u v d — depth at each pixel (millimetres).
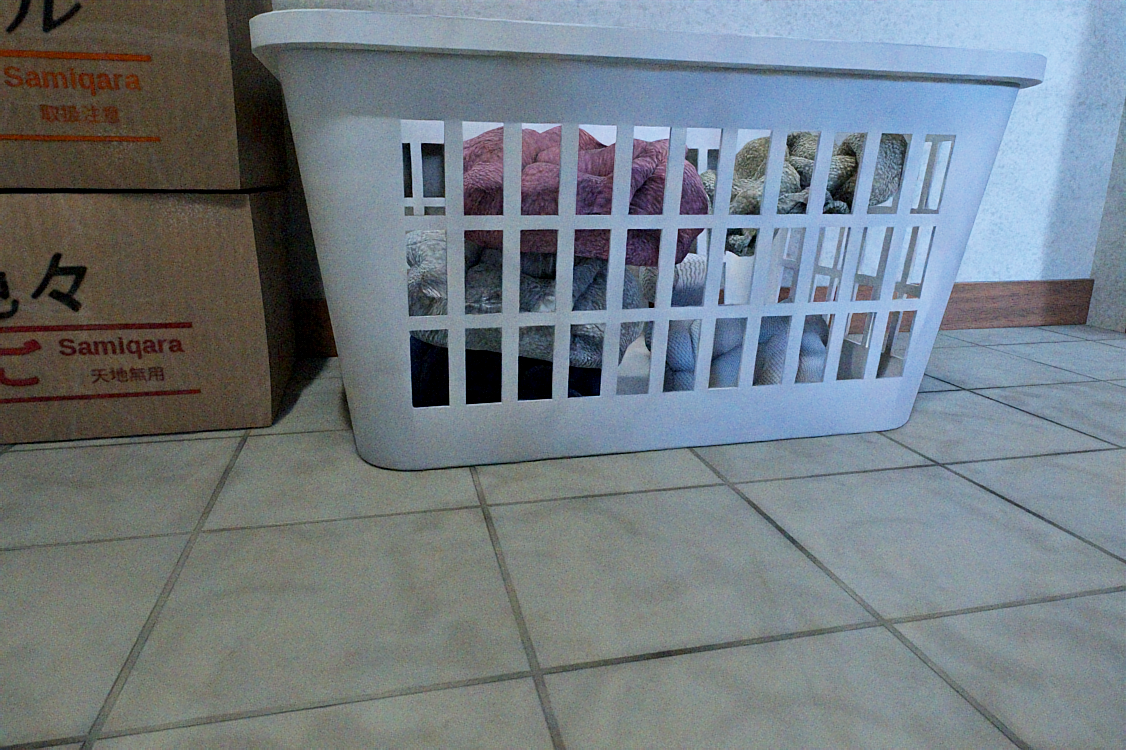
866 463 498
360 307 432
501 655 296
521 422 480
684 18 770
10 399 502
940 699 273
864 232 650
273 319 567
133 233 495
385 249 418
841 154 527
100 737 251
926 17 831
